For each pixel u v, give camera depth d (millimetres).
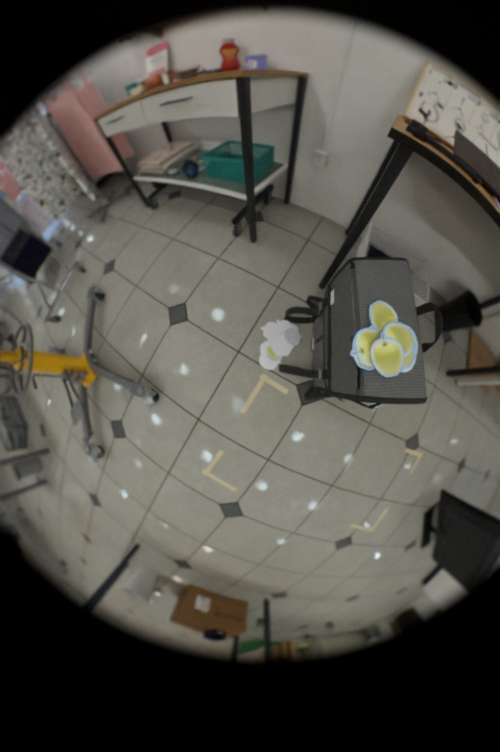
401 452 744
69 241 1066
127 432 754
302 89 322
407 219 710
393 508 653
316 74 241
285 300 920
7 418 560
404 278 398
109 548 480
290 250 988
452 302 763
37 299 930
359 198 788
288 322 885
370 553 558
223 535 631
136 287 934
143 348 857
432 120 171
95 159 605
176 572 499
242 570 549
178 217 1054
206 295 922
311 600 422
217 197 1096
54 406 742
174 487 698
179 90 218
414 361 342
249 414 801
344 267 481
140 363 839
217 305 910
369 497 687
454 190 390
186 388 820
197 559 561
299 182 893
